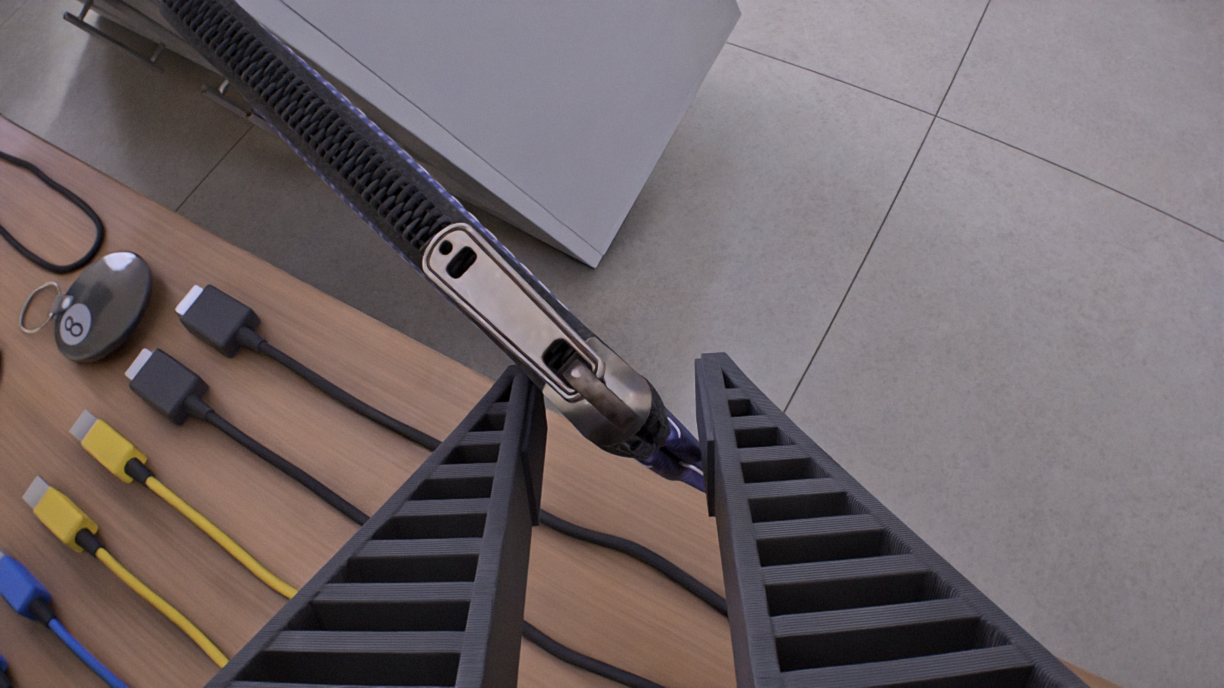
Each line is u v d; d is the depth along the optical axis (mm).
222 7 132
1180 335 901
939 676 82
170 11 134
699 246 1025
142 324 367
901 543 100
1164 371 883
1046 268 962
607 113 875
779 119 1108
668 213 1052
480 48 663
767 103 1124
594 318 993
